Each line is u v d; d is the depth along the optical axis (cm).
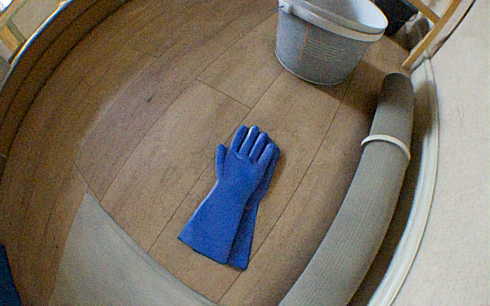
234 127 41.1
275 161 38.2
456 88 22.3
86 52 54.4
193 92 44.1
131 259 31.0
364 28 24.3
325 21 25.6
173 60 48.1
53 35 41.0
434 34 28.3
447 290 8.9
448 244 14.1
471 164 14.8
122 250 31.5
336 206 35.7
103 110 43.3
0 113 26.7
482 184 10.7
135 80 46.2
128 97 44.3
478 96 13.6
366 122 42.0
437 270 13.4
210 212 34.3
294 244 33.6
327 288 21.3
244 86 44.6
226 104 42.9
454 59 22.5
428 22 38.6
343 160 38.8
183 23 54.8
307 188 37.0
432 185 24.6
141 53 50.1
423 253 18.9
